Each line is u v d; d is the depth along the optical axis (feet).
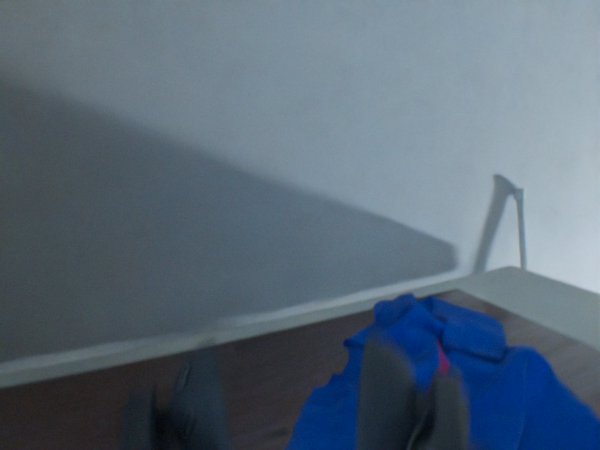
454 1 2.228
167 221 1.876
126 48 1.697
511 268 2.467
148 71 1.743
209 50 1.819
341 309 2.068
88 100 1.678
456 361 1.454
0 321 1.684
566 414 1.151
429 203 2.379
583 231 2.935
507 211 2.614
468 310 1.826
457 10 2.244
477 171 2.471
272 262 2.091
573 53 2.624
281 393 1.424
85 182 1.726
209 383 0.337
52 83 1.618
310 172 2.086
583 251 2.972
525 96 2.521
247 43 1.873
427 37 2.202
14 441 1.207
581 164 2.813
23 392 1.465
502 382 1.202
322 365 1.581
